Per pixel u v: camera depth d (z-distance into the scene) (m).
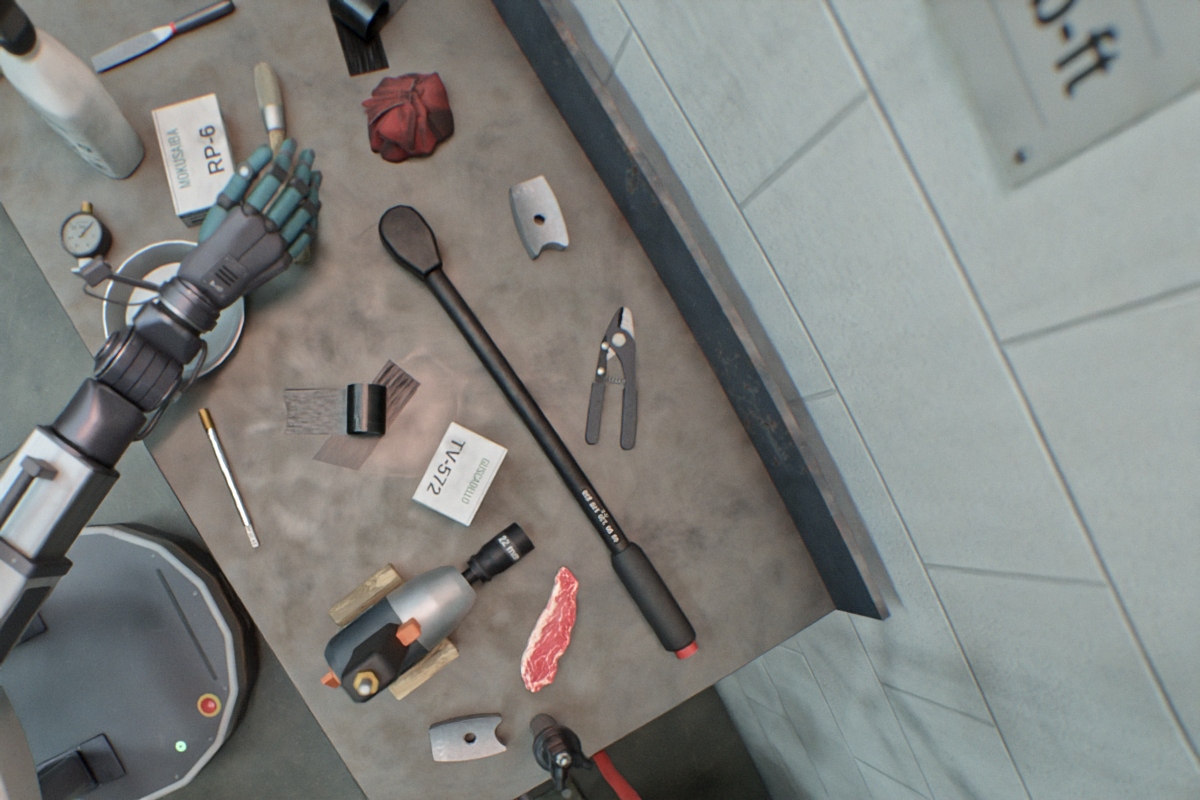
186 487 0.811
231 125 0.762
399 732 0.842
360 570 0.821
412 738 0.843
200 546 1.720
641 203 0.718
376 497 0.811
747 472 0.803
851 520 0.783
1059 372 0.446
